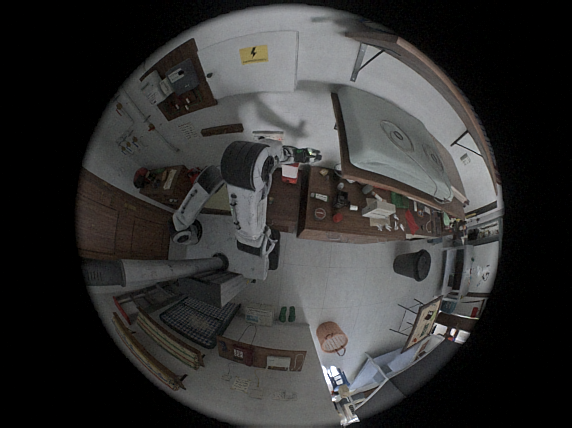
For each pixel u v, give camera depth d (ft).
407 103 0.838
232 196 0.835
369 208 2.521
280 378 1.547
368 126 0.799
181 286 1.096
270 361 1.878
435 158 0.771
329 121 1.745
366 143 0.753
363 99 0.900
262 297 5.076
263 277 1.699
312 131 2.045
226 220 1.859
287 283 5.241
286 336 3.709
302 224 3.484
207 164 3.339
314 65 0.820
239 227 1.077
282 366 1.836
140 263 0.431
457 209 0.871
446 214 3.237
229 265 1.719
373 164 0.816
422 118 0.897
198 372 0.965
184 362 0.973
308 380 1.481
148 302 2.284
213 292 1.111
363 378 2.860
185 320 2.651
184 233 1.400
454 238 3.340
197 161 3.145
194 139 2.215
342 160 0.924
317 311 4.944
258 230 1.123
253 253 1.353
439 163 0.774
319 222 2.809
